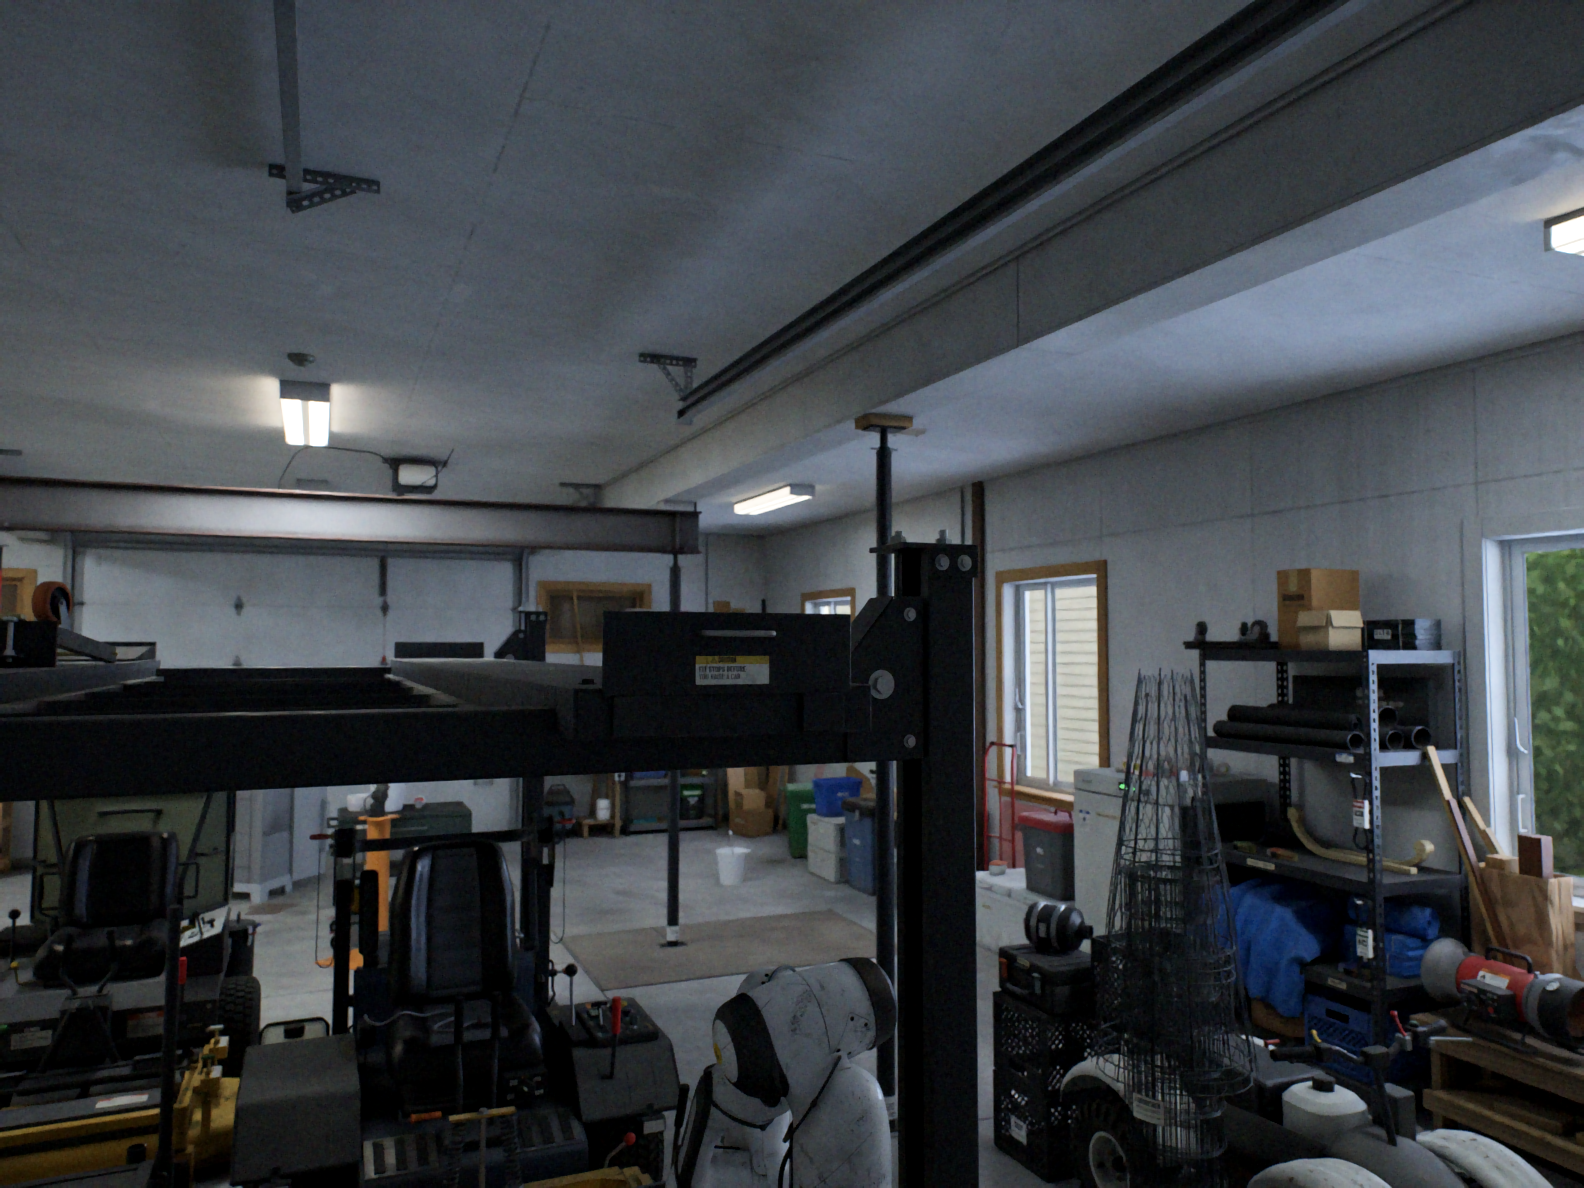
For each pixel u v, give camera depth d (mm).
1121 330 3248
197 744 1555
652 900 8204
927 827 1984
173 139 2721
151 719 1537
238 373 5028
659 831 11259
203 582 10062
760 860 9733
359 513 6356
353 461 7396
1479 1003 4084
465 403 5624
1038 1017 3950
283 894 8442
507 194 3030
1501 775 4665
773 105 2531
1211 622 6107
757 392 5366
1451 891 4808
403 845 4364
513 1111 3057
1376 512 5177
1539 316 4163
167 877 4828
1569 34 1943
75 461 7440
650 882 8828
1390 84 2260
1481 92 2084
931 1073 1957
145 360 4811
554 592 11387
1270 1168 3049
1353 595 5065
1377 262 3571
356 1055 3421
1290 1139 3188
